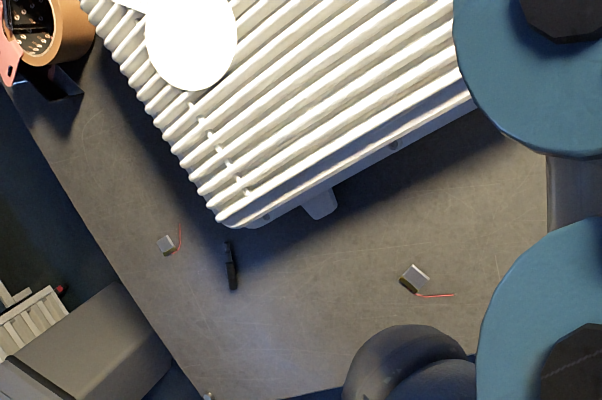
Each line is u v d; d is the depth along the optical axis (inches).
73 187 22.64
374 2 10.07
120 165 20.61
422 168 15.14
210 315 22.48
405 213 16.11
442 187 15.13
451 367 2.59
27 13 17.40
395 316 18.17
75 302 85.65
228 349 23.06
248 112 12.57
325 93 11.97
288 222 18.28
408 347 2.76
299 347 21.01
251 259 19.87
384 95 10.89
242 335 22.18
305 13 11.17
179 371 80.92
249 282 20.49
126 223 22.11
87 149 21.05
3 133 73.41
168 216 20.75
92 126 20.28
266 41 11.94
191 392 82.35
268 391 23.27
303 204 16.66
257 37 11.53
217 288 21.47
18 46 17.05
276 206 14.37
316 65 11.23
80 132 20.76
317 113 11.81
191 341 23.99
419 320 17.80
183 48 12.38
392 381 2.69
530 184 13.82
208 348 23.67
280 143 13.12
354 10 10.21
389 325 18.48
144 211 21.24
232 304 21.53
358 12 10.26
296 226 18.21
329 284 18.79
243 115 12.67
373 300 18.27
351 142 11.87
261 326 21.39
